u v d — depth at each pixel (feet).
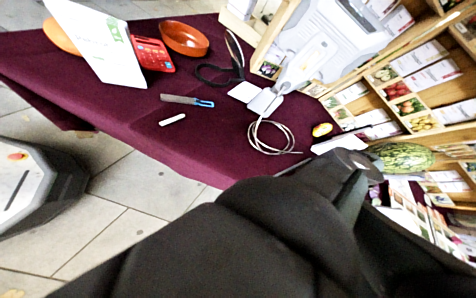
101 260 1.974
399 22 1.047
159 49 0.985
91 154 2.377
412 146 1.259
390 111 1.538
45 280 1.718
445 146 1.458
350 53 0.691
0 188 1.366
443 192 2.143
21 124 2.151
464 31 0.932
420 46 1.150
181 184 2.808
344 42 0.662
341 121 1.819
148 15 4.229
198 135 0.903
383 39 0.618
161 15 4.482
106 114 0.734
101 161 2.399
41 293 1.672
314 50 0.713
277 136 1.238
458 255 1.710
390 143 1.400
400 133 1.537
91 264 1.921
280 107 1.435
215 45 1.361
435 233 1.653
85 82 0.735
